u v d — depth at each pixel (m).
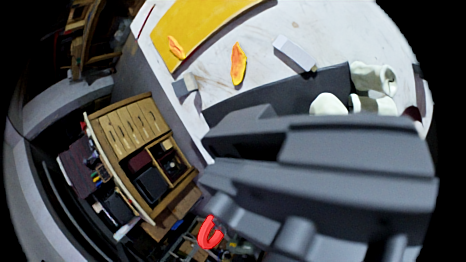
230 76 0.277
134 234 1.885
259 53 0.219
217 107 0.337
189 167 1.894
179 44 0.263
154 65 0.351
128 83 1.736
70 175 0.834
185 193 1.981
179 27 0.232
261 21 0.172
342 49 0.126
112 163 1.110
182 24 0.224
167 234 4.843
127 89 1.828
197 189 2.164
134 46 1.266
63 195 2.244
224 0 0.154
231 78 0.279
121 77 1.752
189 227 2.574
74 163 0.895
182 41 0.255
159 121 1.638
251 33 0.199
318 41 0.145
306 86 0.211
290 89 0.231
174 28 0.237
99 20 1.108
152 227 1.507
